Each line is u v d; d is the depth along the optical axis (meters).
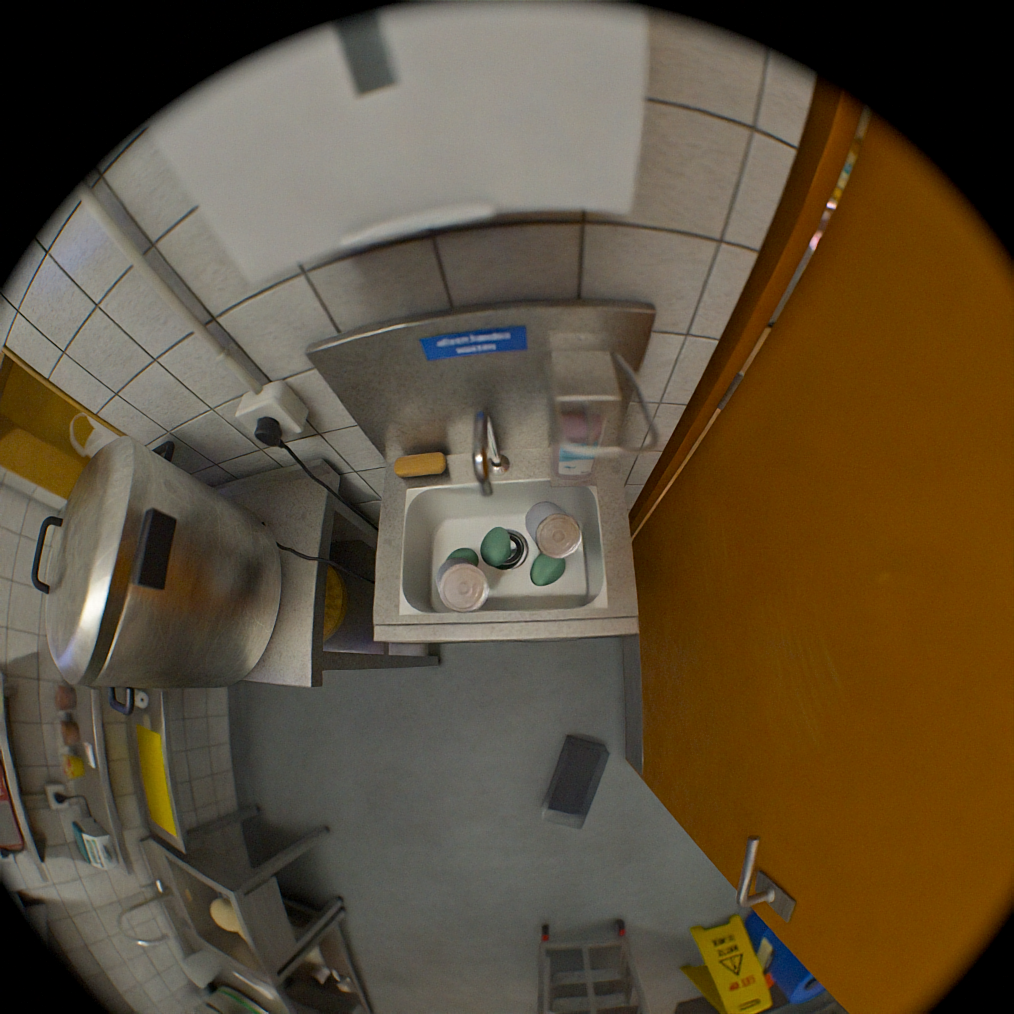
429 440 0.571
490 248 0.255
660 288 0.293
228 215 0.087
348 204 0.118
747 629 0.482
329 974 0.961
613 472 0.591
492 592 0.696
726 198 0.157
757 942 0.834
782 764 0.356
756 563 0.453
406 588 0.601
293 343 0.337
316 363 0.360
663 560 0.878
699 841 0.562
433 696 1.412
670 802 0.763
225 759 1.260
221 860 0.784
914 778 0.140
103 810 0.408
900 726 0.175
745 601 0.488
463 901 1.197
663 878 1.156
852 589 0.259
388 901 1.206
